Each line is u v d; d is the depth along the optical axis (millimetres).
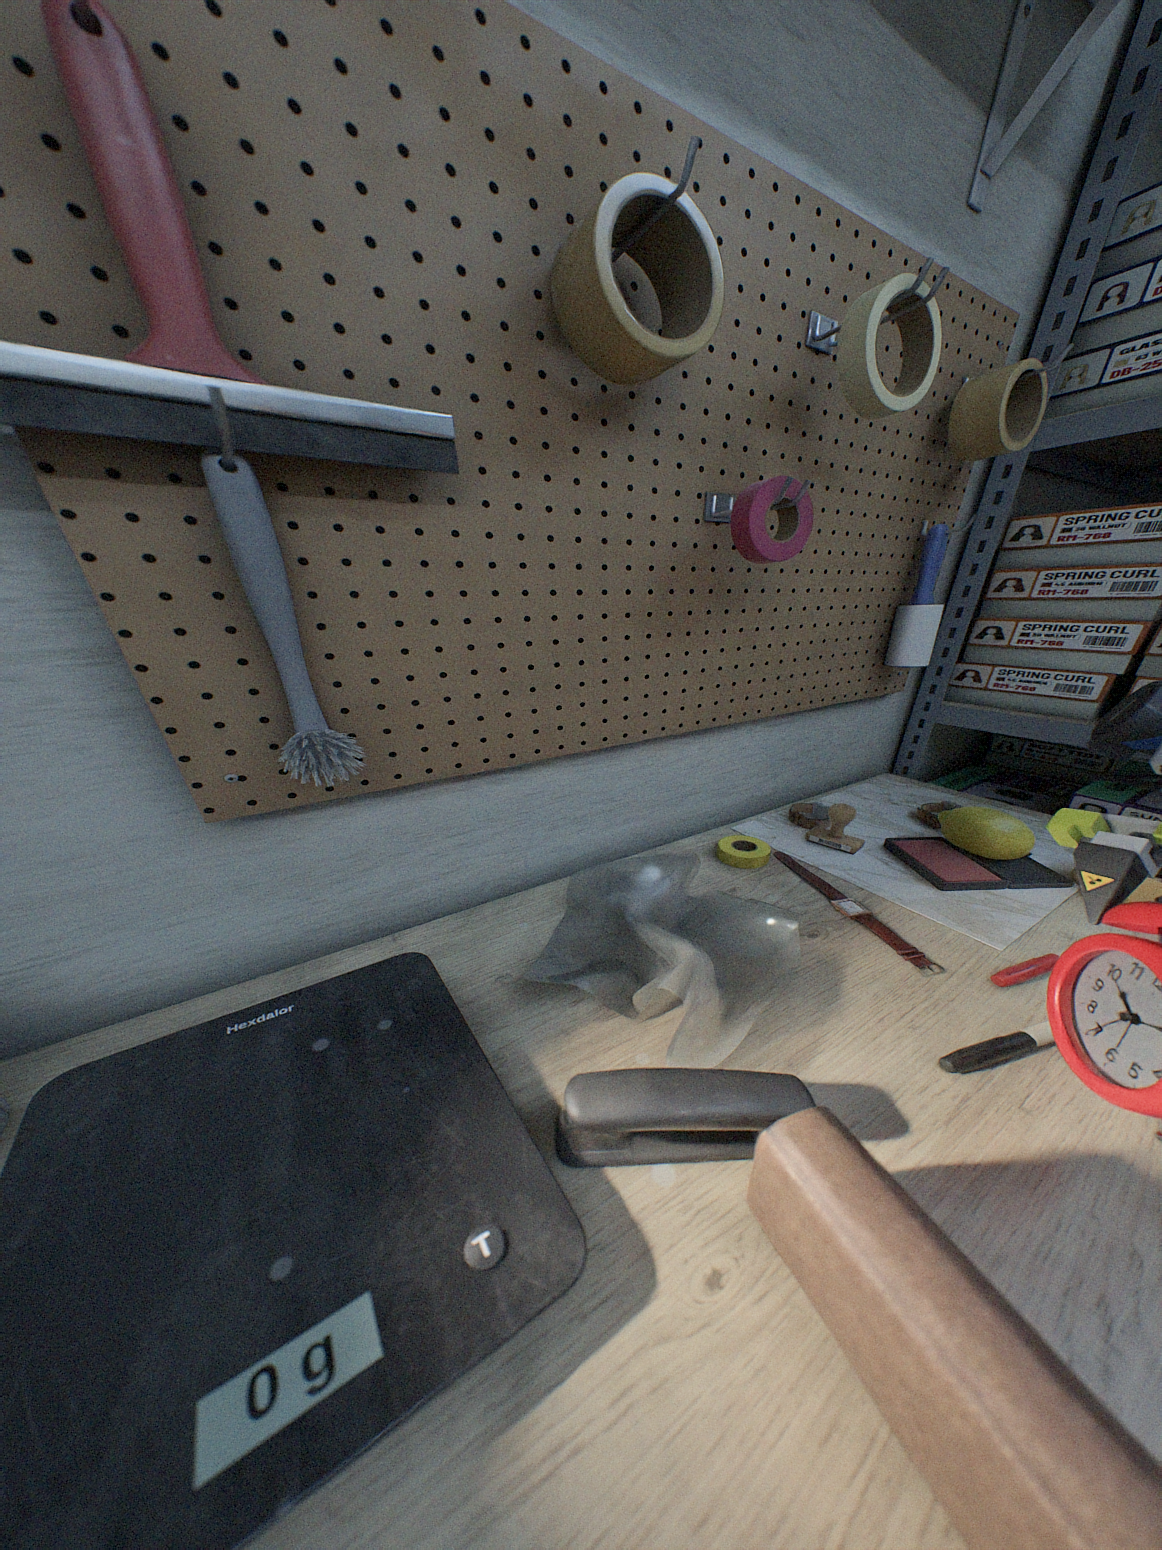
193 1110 297
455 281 301
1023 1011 388
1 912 333
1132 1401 201
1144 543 617
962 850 602
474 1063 324
